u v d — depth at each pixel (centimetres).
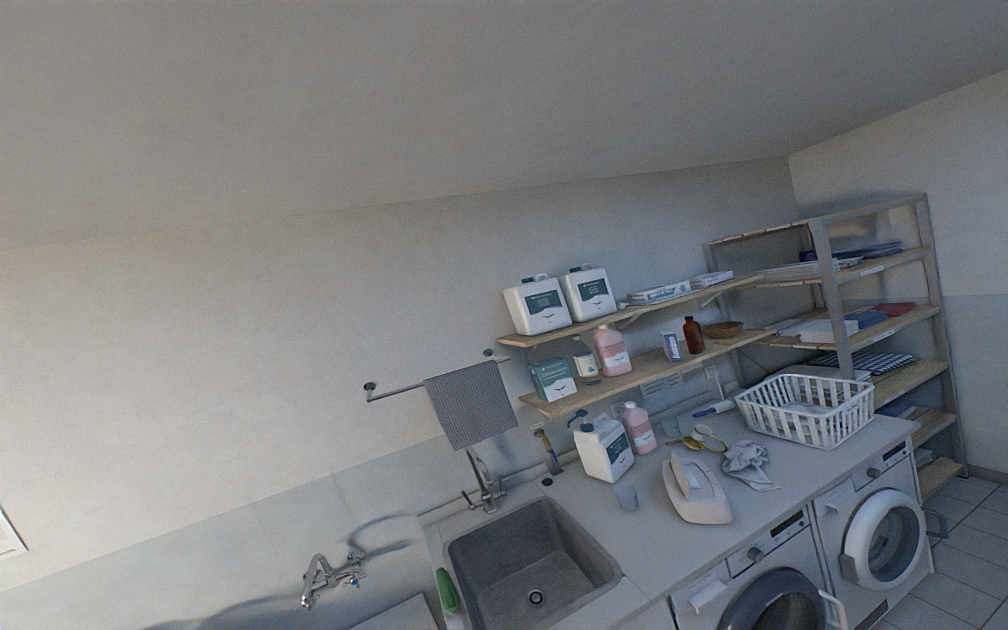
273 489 107.7
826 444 114.4
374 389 117.1
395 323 118.8
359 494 116.6
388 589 120.9
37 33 36.1
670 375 162.7
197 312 99.6
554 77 65.1
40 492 89.4
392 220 117.4
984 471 165.9
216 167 69.9
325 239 110.5
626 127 97.2
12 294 86.5
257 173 76.1
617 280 150.8
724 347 138.9
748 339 142.9
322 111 59.6
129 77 44.0
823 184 178.3
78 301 90.7
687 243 164.2
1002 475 161.1
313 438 111.1
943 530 114.5
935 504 159.9
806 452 115.9
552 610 102.4
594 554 98.4
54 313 89.2
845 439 117.0
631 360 149.9
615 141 106.4
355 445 115.6
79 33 37.1
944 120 138.0
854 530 108.1
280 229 106.1
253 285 104.1
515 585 113.8
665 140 116.1
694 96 87.1
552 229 138.8
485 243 129.2
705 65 73.1
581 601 81.2
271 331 106.1
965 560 133.2
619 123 93.3
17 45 36.9
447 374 103.2
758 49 71.5
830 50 79.0
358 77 53.3
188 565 100.8
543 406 118.9
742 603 90.4
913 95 128.7
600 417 129.2
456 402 103.3
